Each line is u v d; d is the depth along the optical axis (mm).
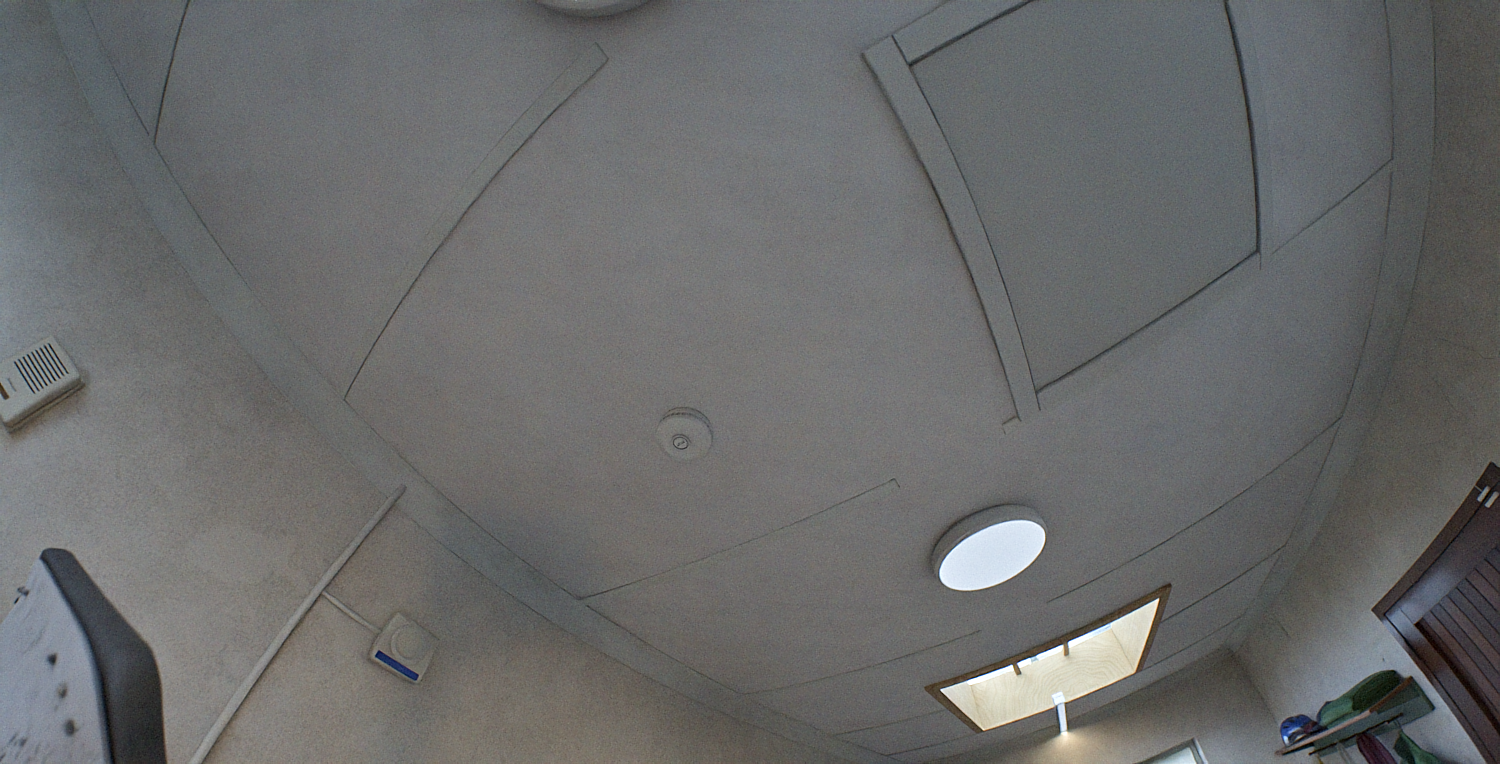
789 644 1177
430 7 390
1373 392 514
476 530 961
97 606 60
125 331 378
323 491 693
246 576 475
